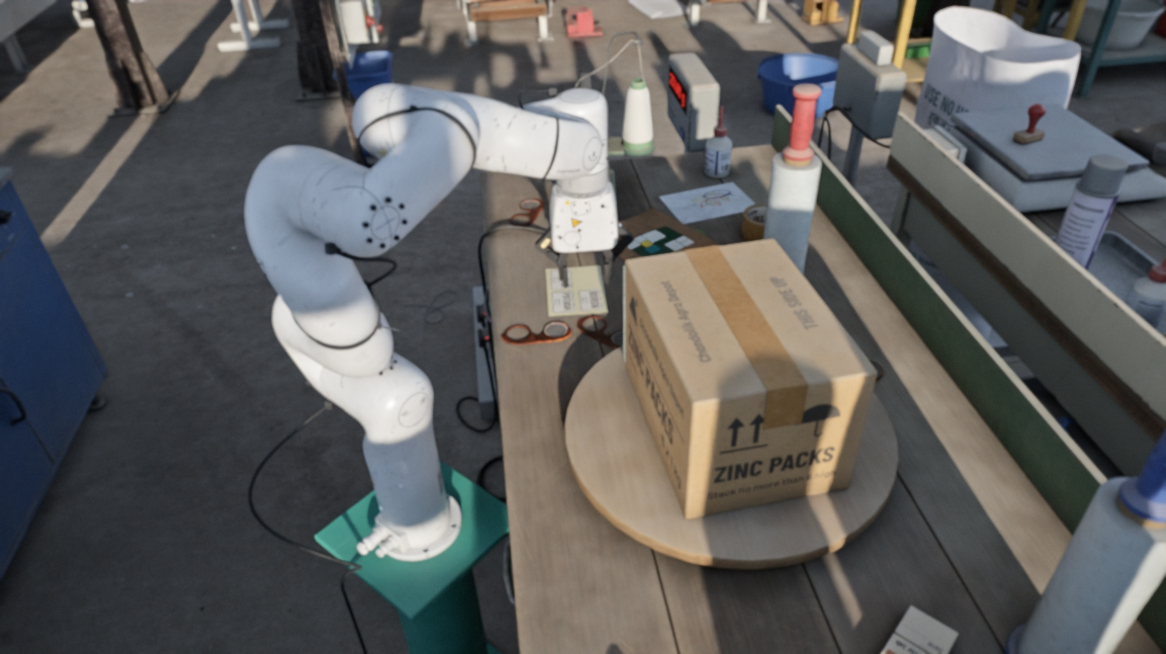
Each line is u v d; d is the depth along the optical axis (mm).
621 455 1093
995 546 1012
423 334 2803
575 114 1090
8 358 2064
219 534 2142
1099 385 1346
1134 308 1311
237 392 2594
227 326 2880
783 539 975
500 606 1941
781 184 1295
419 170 795
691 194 1764
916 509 1062
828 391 915
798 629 931
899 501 1074
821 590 971
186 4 6220
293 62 5080
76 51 5403
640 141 1578
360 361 924
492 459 2305
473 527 1188
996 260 1527
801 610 950
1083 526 759
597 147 1044
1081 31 4275
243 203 3613
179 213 3560
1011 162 1606
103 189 3771
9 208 2139
